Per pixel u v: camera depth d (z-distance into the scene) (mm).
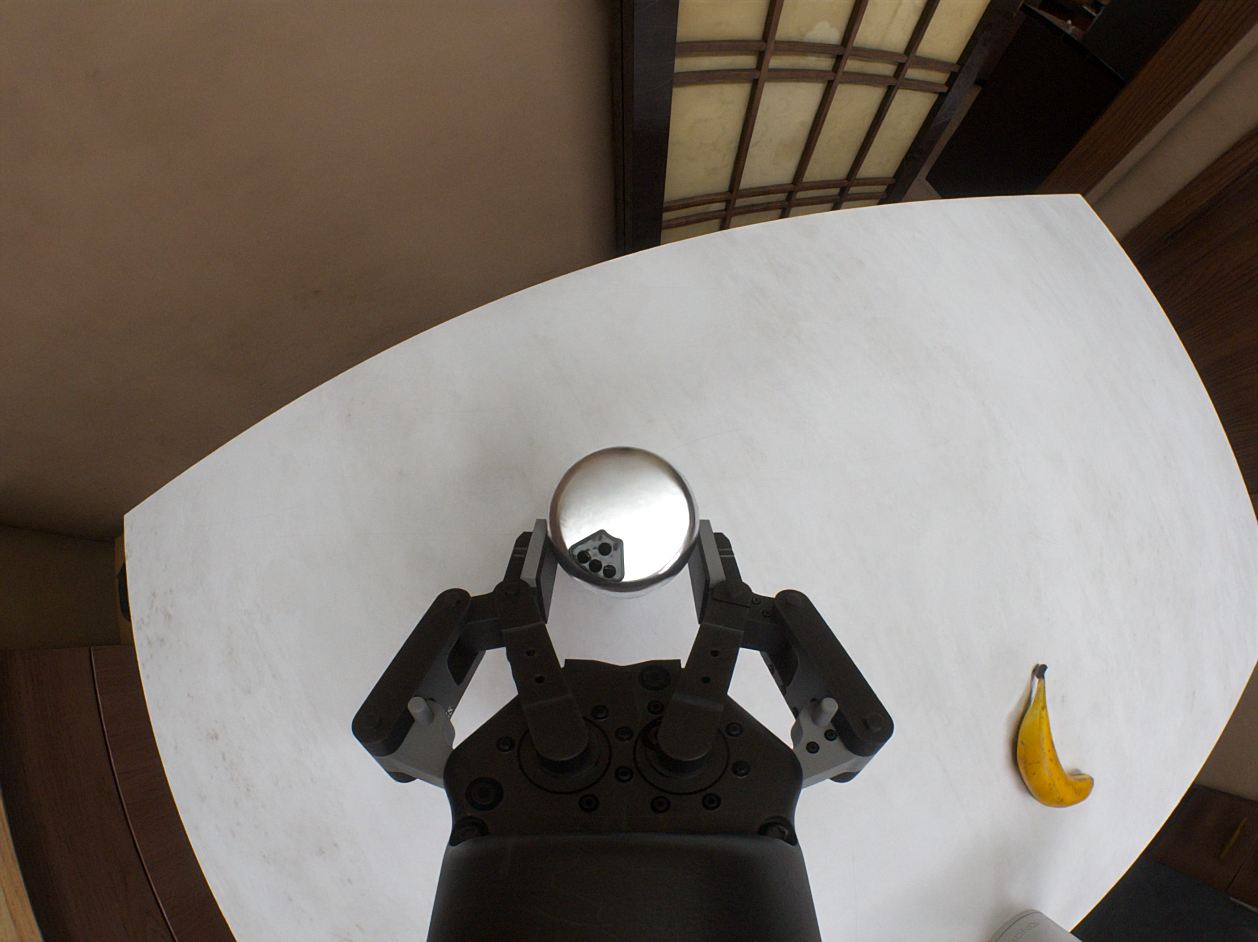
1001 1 184
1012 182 1003
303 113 220
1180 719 213
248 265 318
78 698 239
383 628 258
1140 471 287
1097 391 310
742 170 395
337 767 229
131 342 289
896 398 300
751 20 227
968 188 1201
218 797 210
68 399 274
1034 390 307
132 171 164
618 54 256
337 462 287
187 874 257
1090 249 374
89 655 277
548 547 156
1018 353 317
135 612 247
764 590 266
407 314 520
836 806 226
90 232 173
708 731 83
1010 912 182
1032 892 185
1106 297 350
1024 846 201
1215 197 389
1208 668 223
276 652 249
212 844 196
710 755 84
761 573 269
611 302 318
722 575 141
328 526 274
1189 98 311
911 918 193
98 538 522
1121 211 653
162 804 283
